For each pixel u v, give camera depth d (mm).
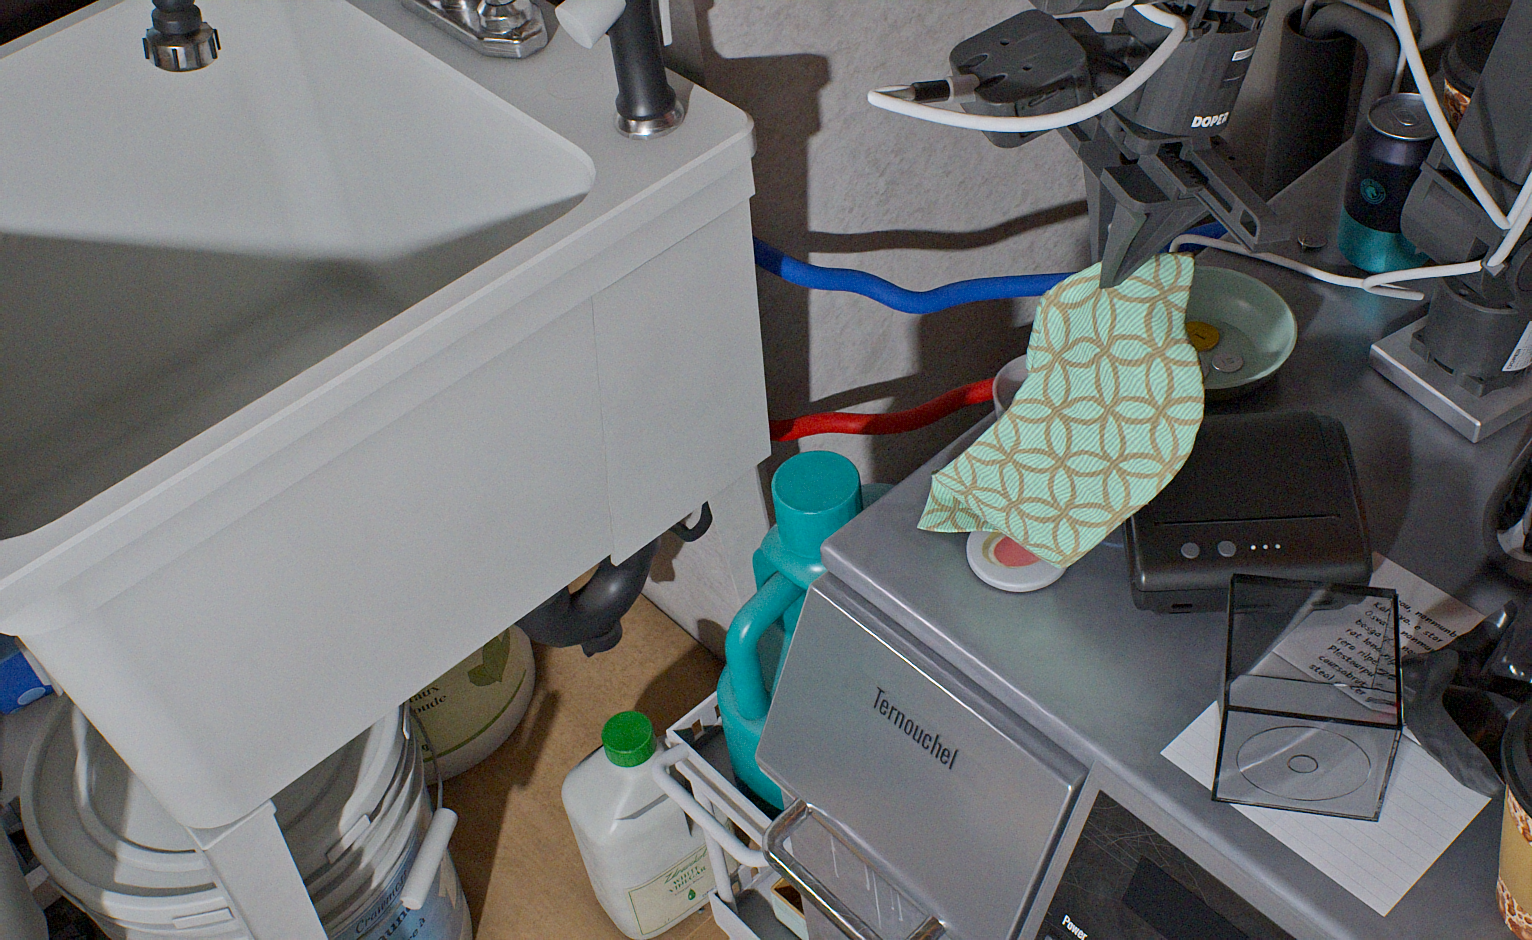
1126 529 872
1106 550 926
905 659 920
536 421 1154
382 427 1039
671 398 1246
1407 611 876
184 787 1119
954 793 907
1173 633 882
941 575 927
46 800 1380
